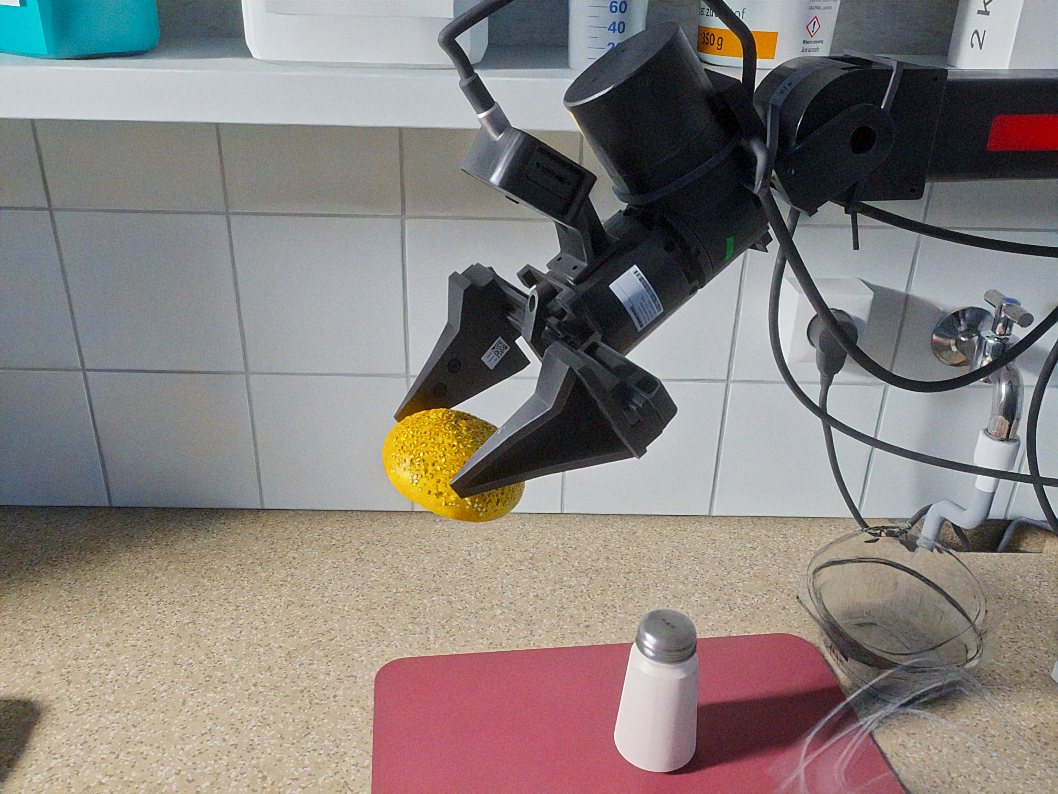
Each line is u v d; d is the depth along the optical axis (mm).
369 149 763
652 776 627
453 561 847
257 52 561
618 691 699
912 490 915
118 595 791
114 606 778
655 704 603
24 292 814
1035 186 783
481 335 485
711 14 611
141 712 671
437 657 728
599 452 415
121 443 882
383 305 823
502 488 429
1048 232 800
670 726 609
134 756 635
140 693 688
